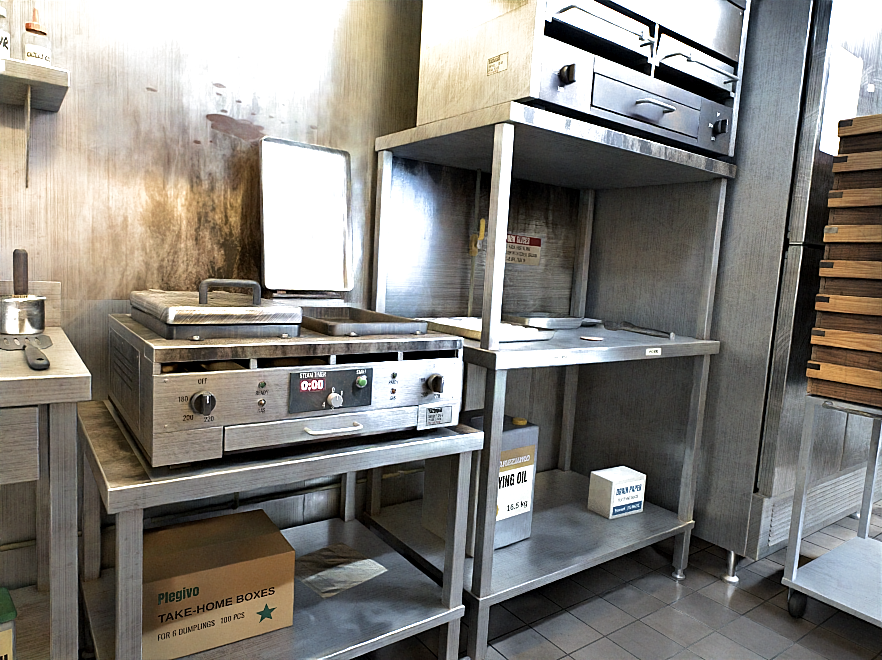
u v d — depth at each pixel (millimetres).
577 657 1541
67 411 874
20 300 1168
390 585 1460
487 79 1442
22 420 831
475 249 1972
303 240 1570
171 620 1137
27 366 896
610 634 1648
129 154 1394
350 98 1701
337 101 1679
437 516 1727
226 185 1528
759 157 1818
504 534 1683
